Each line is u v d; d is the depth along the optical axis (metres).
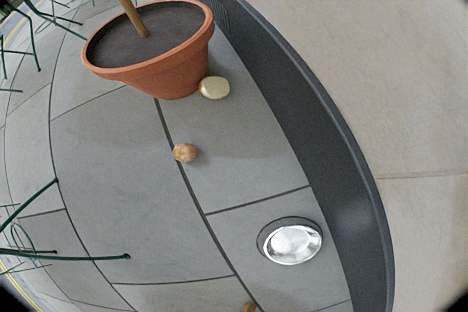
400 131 0.181
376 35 0.139
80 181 0.615
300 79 0.333
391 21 0.109
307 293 0.502
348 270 0.457
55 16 0.511
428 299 0.097
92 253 0.555
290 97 0.424
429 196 0.155
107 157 0.629
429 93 0.121
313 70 0.309
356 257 0.377
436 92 0.112
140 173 0.613
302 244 0.540
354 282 0.417
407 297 0.158
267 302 0.500
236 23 0.482
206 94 0.590
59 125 0.667
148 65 0.357
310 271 0.525
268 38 0.356
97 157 0.630
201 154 0.619
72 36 0.802
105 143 0.639
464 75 0.073
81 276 0.526
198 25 0.420
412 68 0.125
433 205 0.149
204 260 0.548
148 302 0.504
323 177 0.444
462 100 0.087
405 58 0.125
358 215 0.325
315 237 0.516
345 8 0.147
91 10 0.868
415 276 0.161
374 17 0.123
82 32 0.799
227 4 0.442
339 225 0.445
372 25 0.134
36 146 0.656
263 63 0.473
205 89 0.582
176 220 0.579
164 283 0.533
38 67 0.731
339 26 0.179
